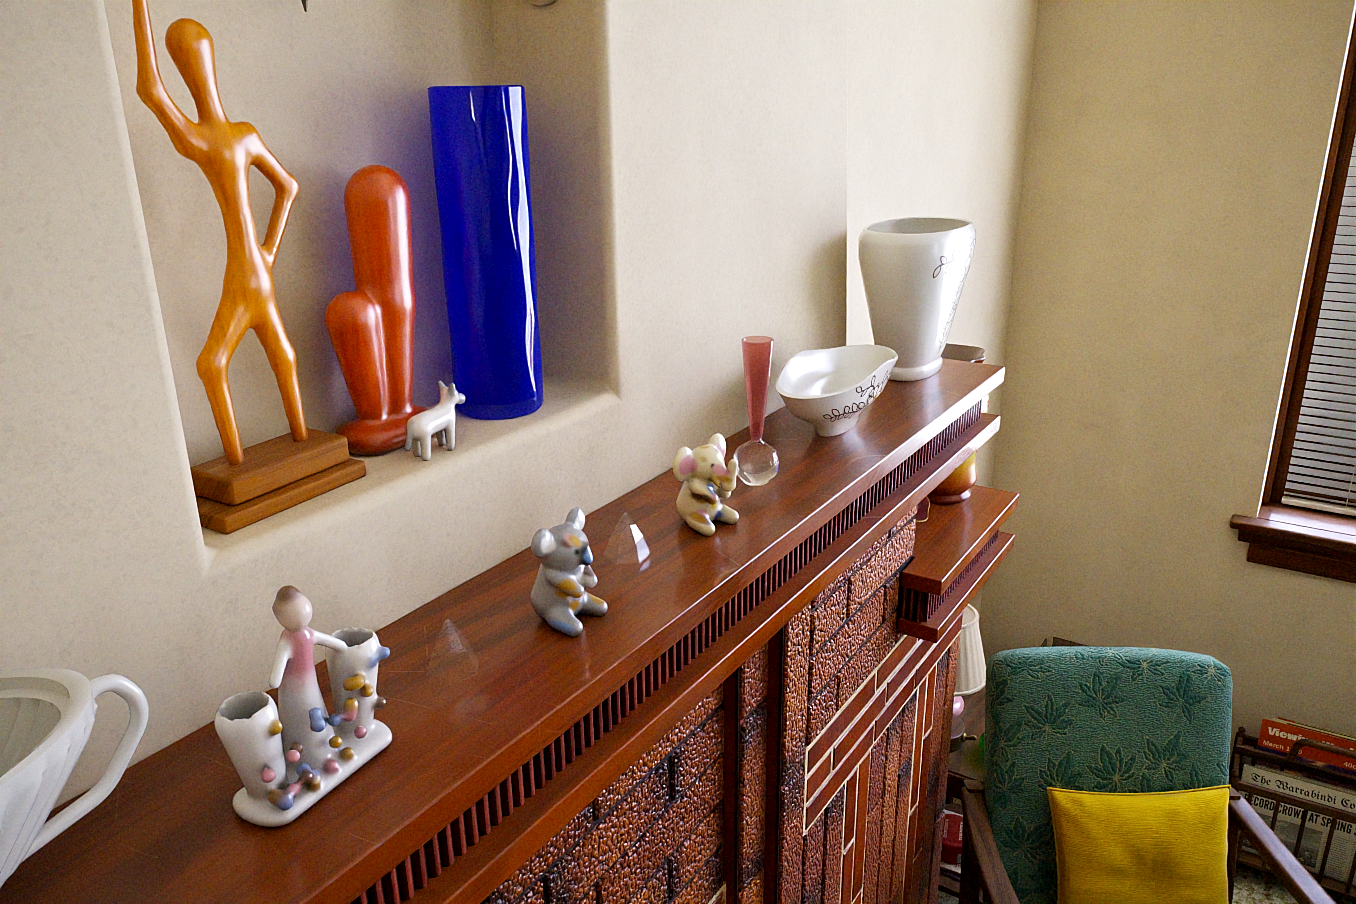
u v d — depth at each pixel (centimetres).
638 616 81.6
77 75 55.0
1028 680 180.3
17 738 50.7
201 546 66.4
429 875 65.3
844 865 147.2
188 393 77.6
